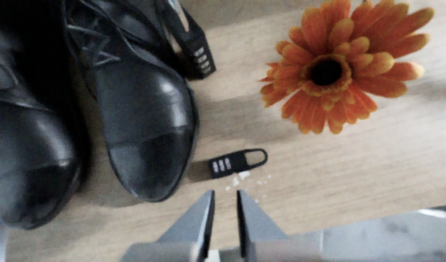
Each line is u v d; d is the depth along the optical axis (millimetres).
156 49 130
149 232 148
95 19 102
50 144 144
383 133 142
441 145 135
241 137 156
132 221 152
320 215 135
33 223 139
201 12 192
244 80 168
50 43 170
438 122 139
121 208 155
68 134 158
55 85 167
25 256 157
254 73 168
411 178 133
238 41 178
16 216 130
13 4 143
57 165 145
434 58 150
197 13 192
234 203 145
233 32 181
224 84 169
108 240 151
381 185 134
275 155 149
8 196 130
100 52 109
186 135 141
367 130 144
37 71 153
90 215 157
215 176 140
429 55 151
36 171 136
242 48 176
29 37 151
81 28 102
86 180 165
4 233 343
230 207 144
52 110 150
